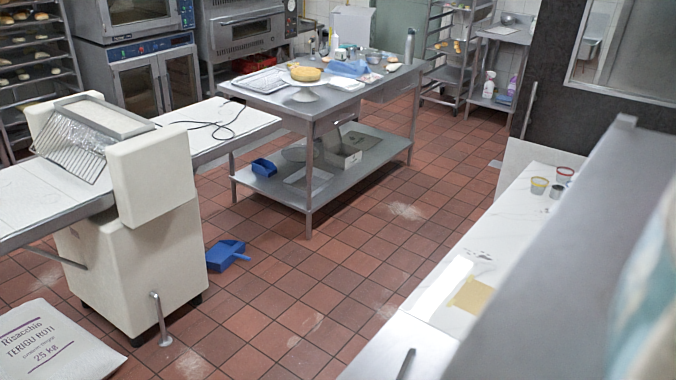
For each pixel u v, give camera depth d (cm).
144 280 235.7
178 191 223.5
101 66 393.6
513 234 190.9
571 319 50.0
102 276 232.9
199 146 245.7
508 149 264.6
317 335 262.5
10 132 397.7
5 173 216.8
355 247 328.4
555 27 228.4
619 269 57.0
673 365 35.5
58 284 289.2
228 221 348.9
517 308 51.0
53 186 208.9
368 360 137.2
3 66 367.2
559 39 229.4
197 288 268.0
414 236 341.3
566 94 237.2
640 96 220.7
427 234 343.8
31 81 376.6
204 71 561.8
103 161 229.1
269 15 483.4
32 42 368.3
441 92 577.6
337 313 276.7
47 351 230.8
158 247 235.8
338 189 346.8
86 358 228.1
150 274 237.5
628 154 82.9
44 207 195.5
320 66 363.8
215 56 460.2
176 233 242.1
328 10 638.3
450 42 536.6
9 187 207.2
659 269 37.0
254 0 476.0
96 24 374.1
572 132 242.6
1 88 362.2
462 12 537.5
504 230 193.0
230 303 280.5
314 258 317.1
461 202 381.3
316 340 259.6
